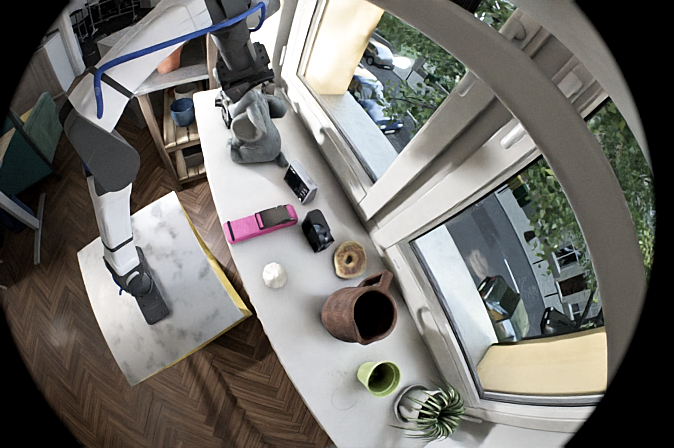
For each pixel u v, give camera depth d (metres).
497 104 0.228
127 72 0.130
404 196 0.473
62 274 0.764
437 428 0.293
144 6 2.926
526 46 0.136
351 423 0.386
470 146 0.297
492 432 0.278
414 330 0.546
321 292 0.528
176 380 0.837
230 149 0.565
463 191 0.318
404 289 0.533
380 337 0.343
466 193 0.314
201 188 1.401
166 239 0.471
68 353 0.568
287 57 0.661
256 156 0.586
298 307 0.496
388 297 0.389
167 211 0.500
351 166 0.584
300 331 0.471
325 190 0.665
